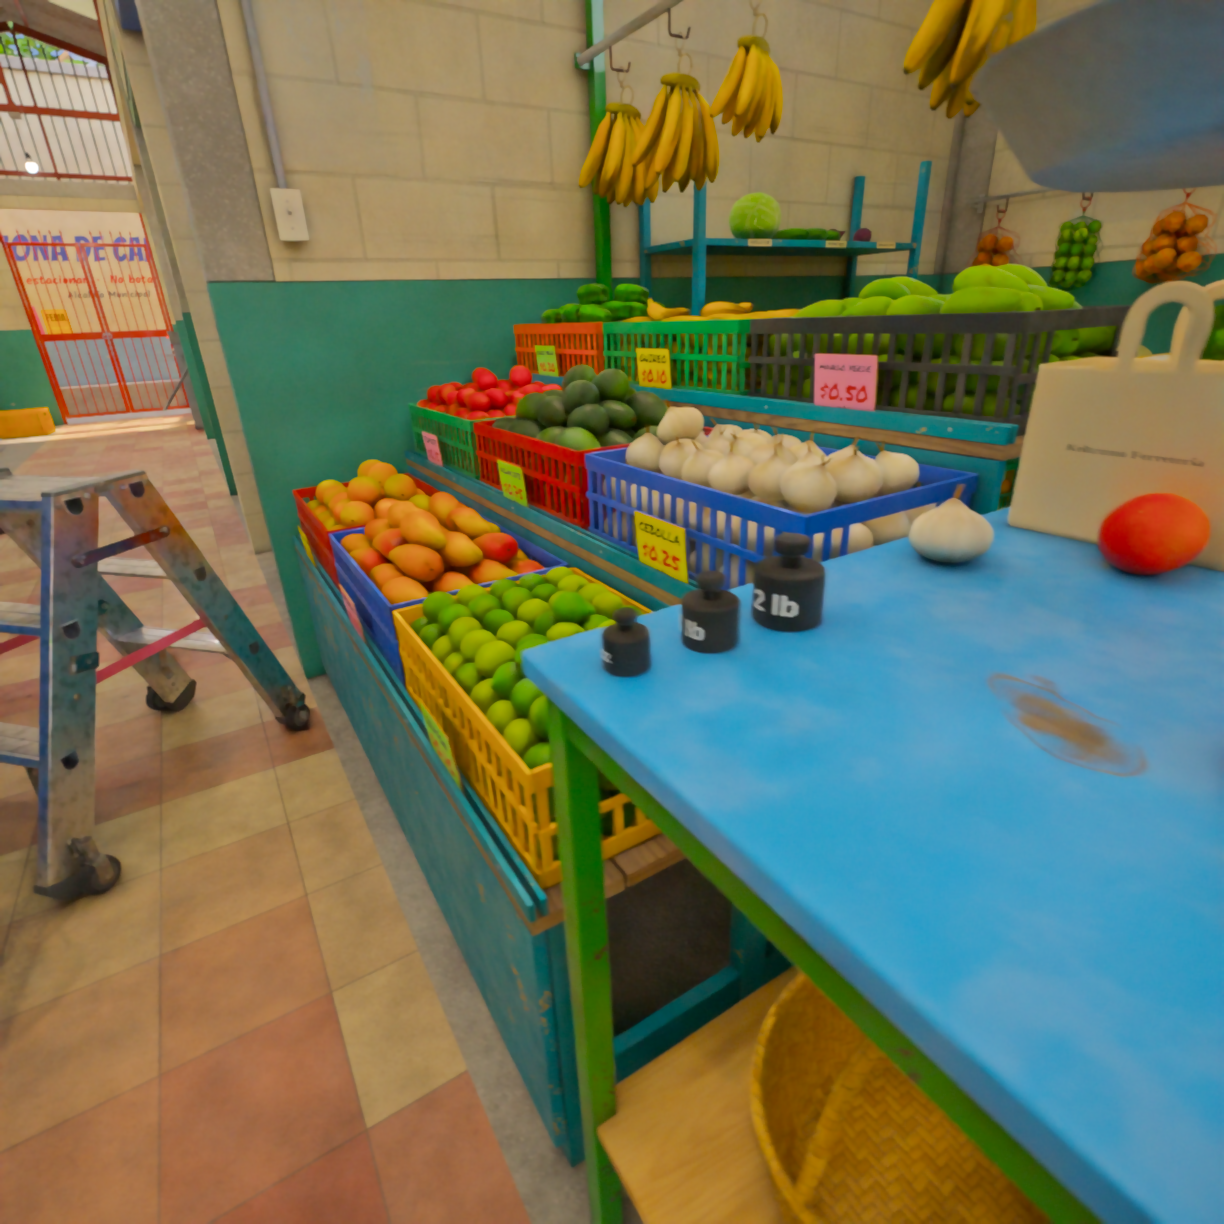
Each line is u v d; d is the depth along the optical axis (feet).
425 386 6.751
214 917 4.245
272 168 5.554
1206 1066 0.727
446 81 6.003
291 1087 3.276
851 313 3.624
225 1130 3.111
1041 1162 0.708
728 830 1.086
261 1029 3.553
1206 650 1.569
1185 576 1.981
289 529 6.514
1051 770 1.192
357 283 6.145
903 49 8.484
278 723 6.305
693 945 3.925
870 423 3.405
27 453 21.809
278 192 5.514
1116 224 8.226
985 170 9.324
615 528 3.768
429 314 6.554
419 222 6.251
